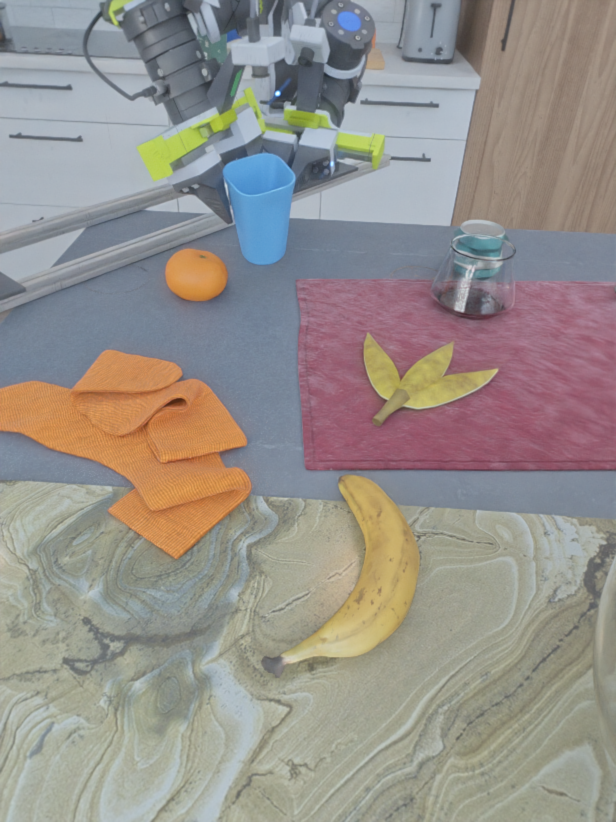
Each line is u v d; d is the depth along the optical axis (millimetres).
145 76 1846
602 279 757
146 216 874
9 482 454
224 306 677
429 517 439
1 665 344
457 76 1772
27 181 2075
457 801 297
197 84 555
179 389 501
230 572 397
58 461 477
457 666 351
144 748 312
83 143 1983
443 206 2042
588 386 572
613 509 454
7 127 1966
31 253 2247
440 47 1875
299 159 682
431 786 302
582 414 538
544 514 448
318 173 706
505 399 552
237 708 329
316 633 346
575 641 366
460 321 661
